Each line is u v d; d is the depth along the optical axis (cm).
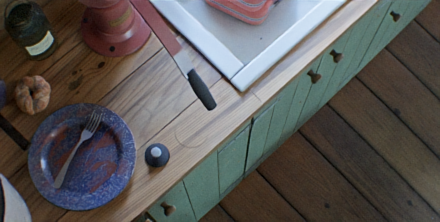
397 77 221.5
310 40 130.4
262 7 144.2
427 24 229.2
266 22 151.6
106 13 118.3
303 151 212.6
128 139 120.7
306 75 142.7
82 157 121.5
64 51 130.9
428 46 225.9
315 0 153.6
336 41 133.4
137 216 118.9
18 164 122.2
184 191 140.1
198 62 129.1
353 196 206.7
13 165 122.2
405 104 217.8
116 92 127.2
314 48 129.7
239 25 151.5
